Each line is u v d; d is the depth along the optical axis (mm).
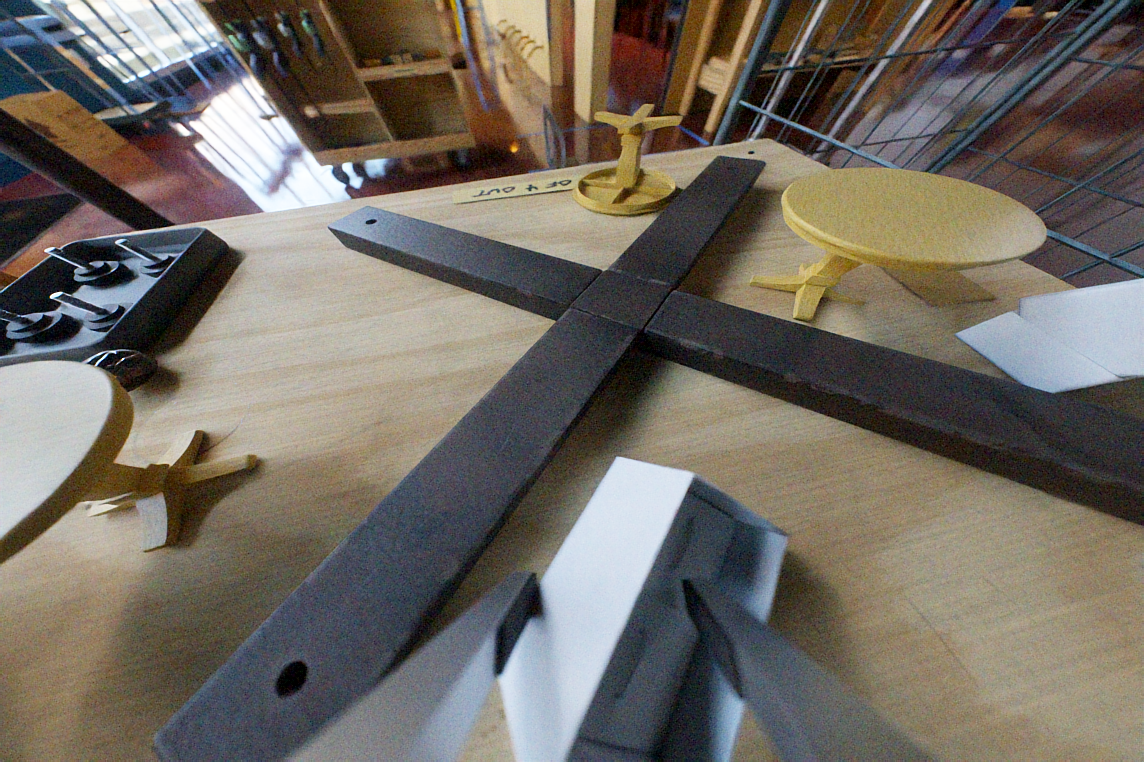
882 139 1662
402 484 112
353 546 101
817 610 103
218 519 131
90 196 556
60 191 1833
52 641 109
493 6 4177
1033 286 187
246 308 213
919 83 2189
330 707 79
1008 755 84
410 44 1352
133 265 247
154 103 2506
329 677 83
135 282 232
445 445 120
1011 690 91
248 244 264
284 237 268
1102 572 105
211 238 244
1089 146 1491
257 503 134
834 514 120
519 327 189
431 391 164
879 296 188
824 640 99
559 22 2291
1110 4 440
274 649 87
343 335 193
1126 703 88
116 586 118
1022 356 145
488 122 2175
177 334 201
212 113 2716
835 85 2043
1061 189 1278
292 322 202
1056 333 135
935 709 89
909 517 118
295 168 1854
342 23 1243
